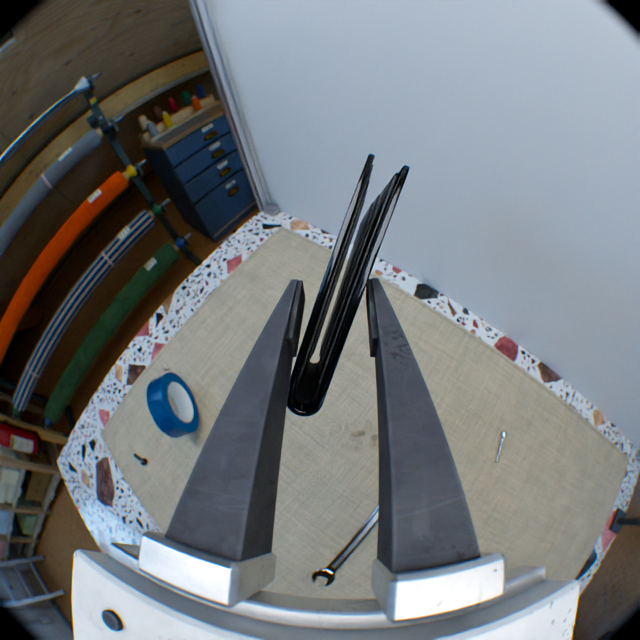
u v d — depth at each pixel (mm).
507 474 339
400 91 238
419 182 351
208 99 1186
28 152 494
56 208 1220
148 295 1610
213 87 1664
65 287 1913
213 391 480
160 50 698
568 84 86
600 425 320
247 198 1670
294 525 354
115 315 1150
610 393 287
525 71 112
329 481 386
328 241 618
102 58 422
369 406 439
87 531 823
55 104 323
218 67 306
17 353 1645
